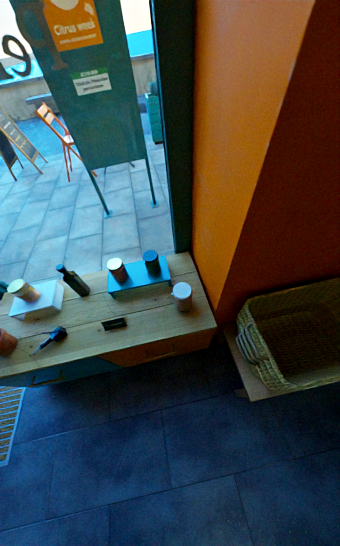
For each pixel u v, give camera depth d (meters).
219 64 0.321
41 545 0.747
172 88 0.452
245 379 0.749
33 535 0.765
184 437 0.889
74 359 0.705
